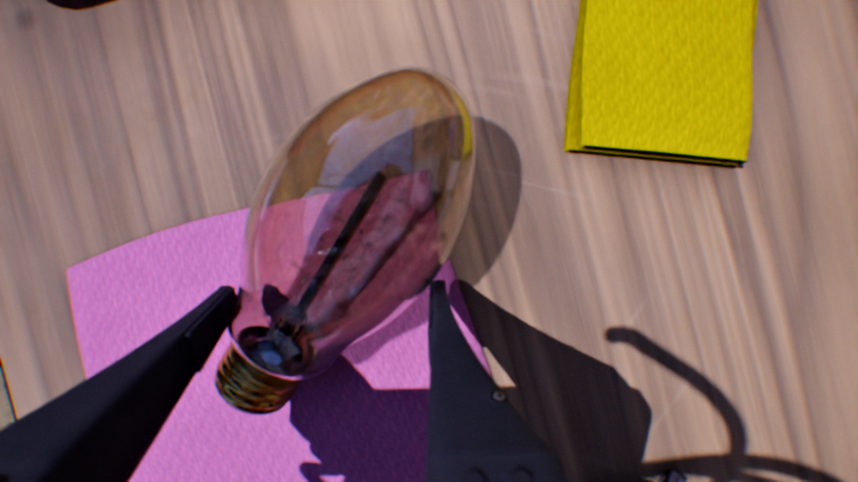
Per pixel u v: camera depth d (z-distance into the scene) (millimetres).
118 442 101
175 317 174
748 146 157
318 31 171
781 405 169
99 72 174
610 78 157
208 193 173
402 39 170
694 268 169
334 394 173
